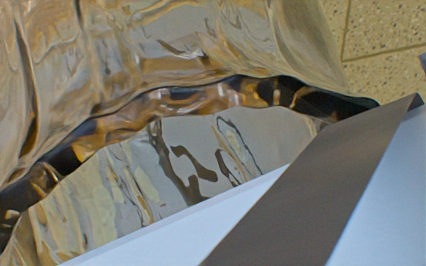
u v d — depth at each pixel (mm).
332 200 71
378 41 2055
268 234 68
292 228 67
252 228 72
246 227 74
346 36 2011
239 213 106
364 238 90
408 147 102
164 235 109
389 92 2132
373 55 2066
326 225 63
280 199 80
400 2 2037
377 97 2123
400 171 98
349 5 1980
